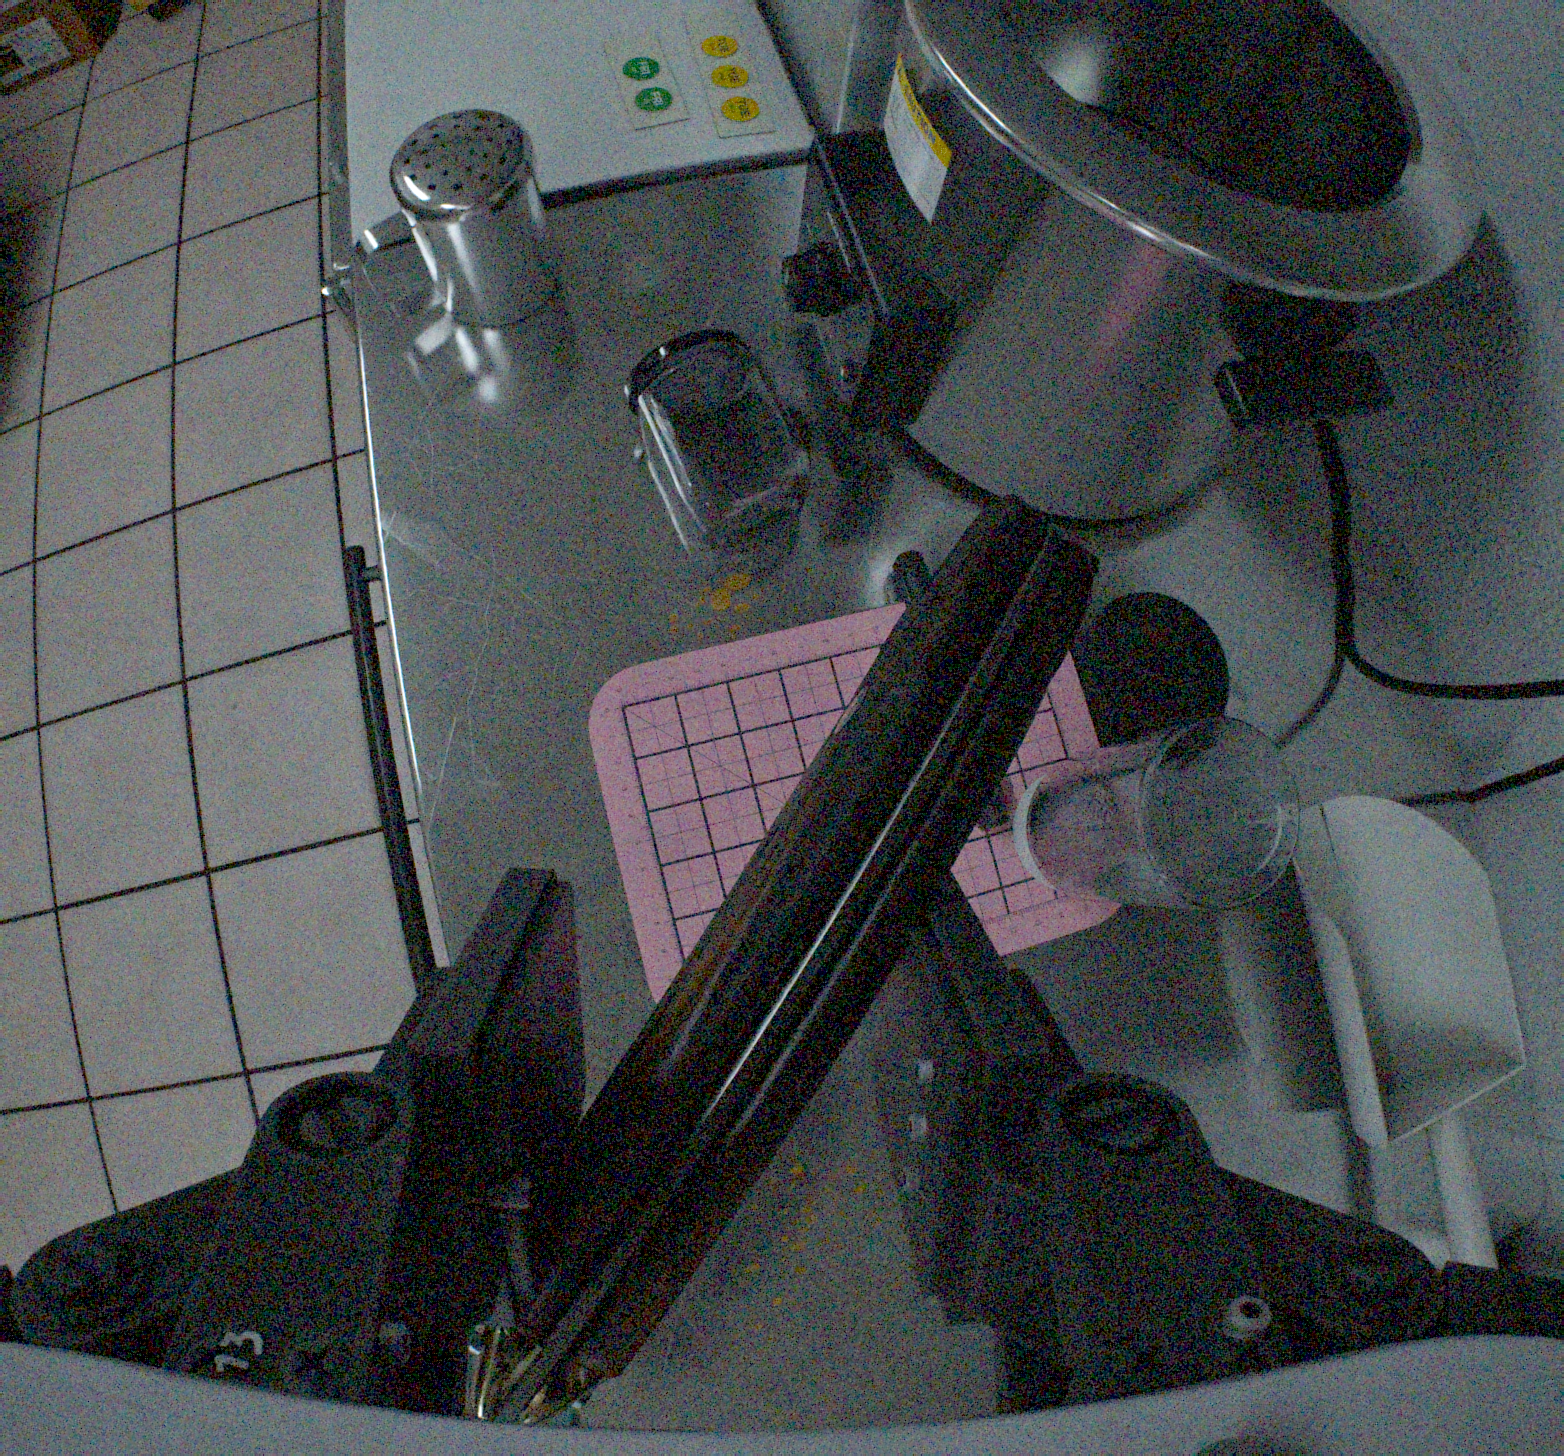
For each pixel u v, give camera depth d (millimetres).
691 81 515
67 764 1263
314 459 1383
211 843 1256
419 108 503
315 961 1233
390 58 513
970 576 97
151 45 1581
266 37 1585
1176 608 420
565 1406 78
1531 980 431
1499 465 391
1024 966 419
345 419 1399
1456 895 401
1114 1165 57
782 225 493
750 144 506
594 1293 80
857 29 415
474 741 427
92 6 1509
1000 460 415
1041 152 250
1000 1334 67
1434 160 265
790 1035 87
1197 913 428
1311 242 249
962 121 270
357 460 1385
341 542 1359
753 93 514
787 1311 382
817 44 470
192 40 1584
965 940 86
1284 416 291
